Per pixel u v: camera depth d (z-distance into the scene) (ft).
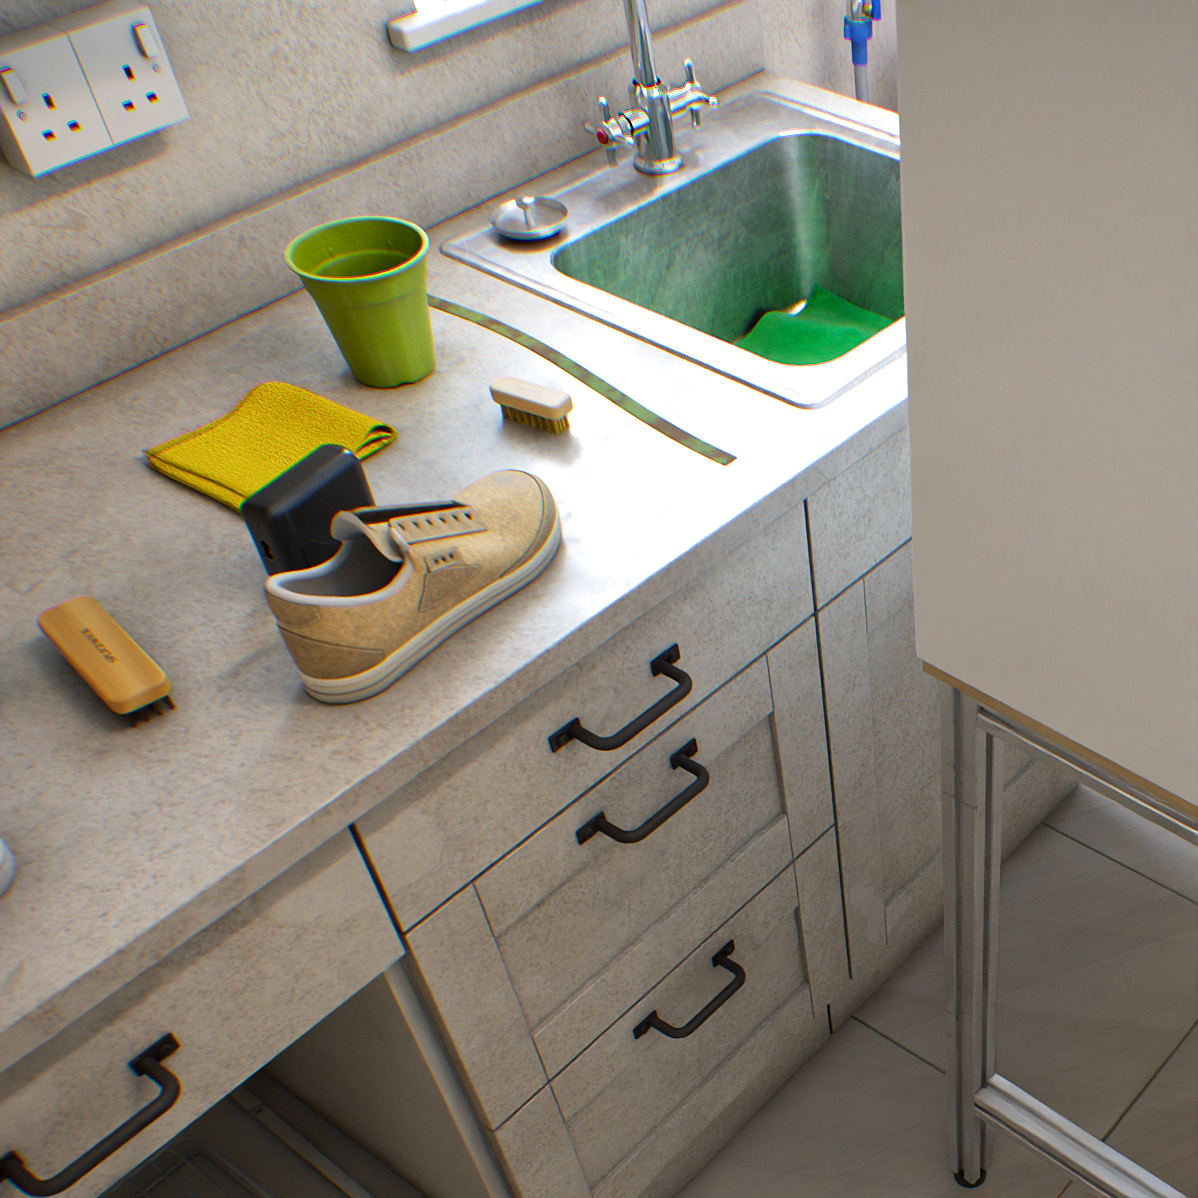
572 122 5.329
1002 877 7.220
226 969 3.417
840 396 4.453
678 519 4.048
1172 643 3.404
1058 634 3.624
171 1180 5.307
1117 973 6.861
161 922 3.130
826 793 5.280
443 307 4.730
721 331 5.770
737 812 4.908
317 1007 3.711
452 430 4.296
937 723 5.776
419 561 3.523
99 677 3.450
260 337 4.596
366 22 4.628
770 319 5.864
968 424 3.379
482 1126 4.624
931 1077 6.477
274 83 4.485
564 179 5.314
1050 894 7.158
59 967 3.039
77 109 3.987
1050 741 3.984
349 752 3.452
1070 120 2.743
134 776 3.388
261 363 4.502
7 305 4.169
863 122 5.667
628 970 4.770
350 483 3.816
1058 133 2.775
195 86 4.307
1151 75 2.591
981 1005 5.188
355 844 3.564
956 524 3.609
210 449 4.153
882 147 5.515
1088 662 3.619
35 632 3.696
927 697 5.613
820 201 5.780
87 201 4.214
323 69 4.586
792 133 5.593
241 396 4.385
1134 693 3.585
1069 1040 6.615
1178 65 2.550
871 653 5.137
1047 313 3.048
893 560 4.935
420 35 4.693
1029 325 3.096
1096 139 2.734
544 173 5.337
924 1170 6.182
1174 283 2.818
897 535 4.885
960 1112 5.777
